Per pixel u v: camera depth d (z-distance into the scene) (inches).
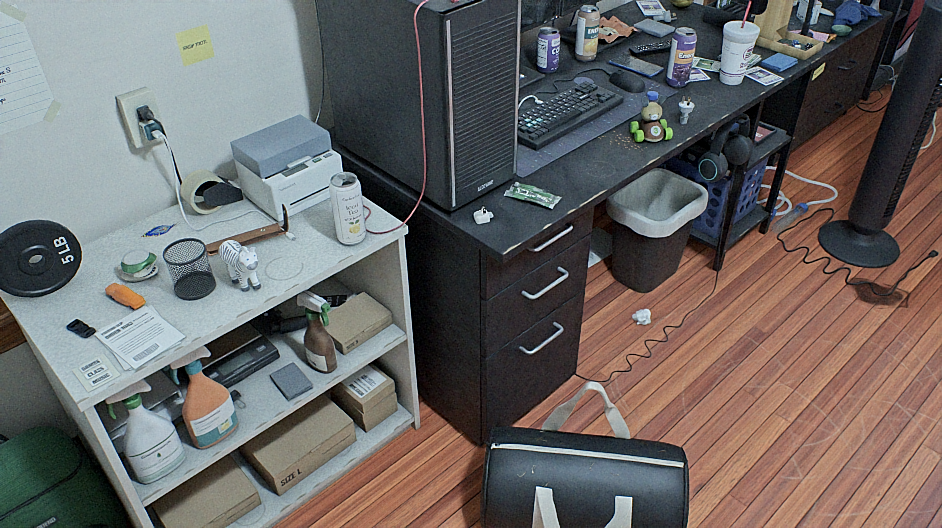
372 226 67.46
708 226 105.25
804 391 88.84
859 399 87.79
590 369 91.98
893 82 145.83
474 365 75.05
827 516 76.13
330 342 69.78
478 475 80.45
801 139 125.56
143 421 59.07
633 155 73.97
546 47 86.03
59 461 63.58
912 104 93.58
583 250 76.48
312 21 73.12
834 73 122.20
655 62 90.28
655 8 102.89
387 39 61.22
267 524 74.03
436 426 85.57
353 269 78.09
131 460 60.13
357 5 62.19
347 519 76.58
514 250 63.14
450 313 73.91
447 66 57.37
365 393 80.20
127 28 61.38
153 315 58.52
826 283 103.69
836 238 109.77
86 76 60.87
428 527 75.77
